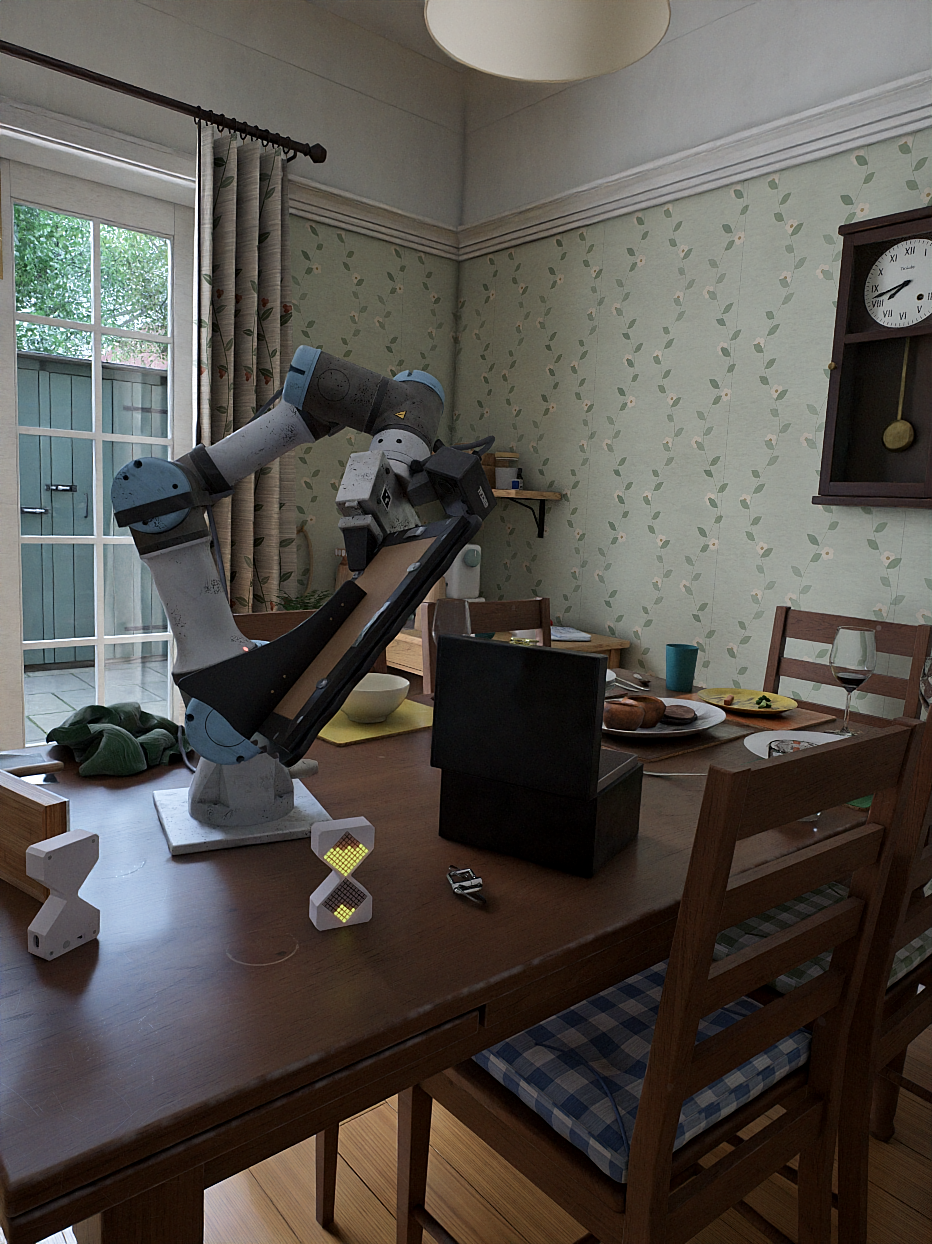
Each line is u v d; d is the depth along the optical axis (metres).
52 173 2.570
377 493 0.785
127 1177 0.540
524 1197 1.437
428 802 1.152
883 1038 1.207
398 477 0.830
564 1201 0.947
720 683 2.502
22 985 0.690
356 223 2.966
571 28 1.346
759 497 2.376
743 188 2.366
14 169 2.505
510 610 2.028
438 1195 1.432
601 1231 0.908
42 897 0.826
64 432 2.692
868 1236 1.391
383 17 2.705
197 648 0.884
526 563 3.099
